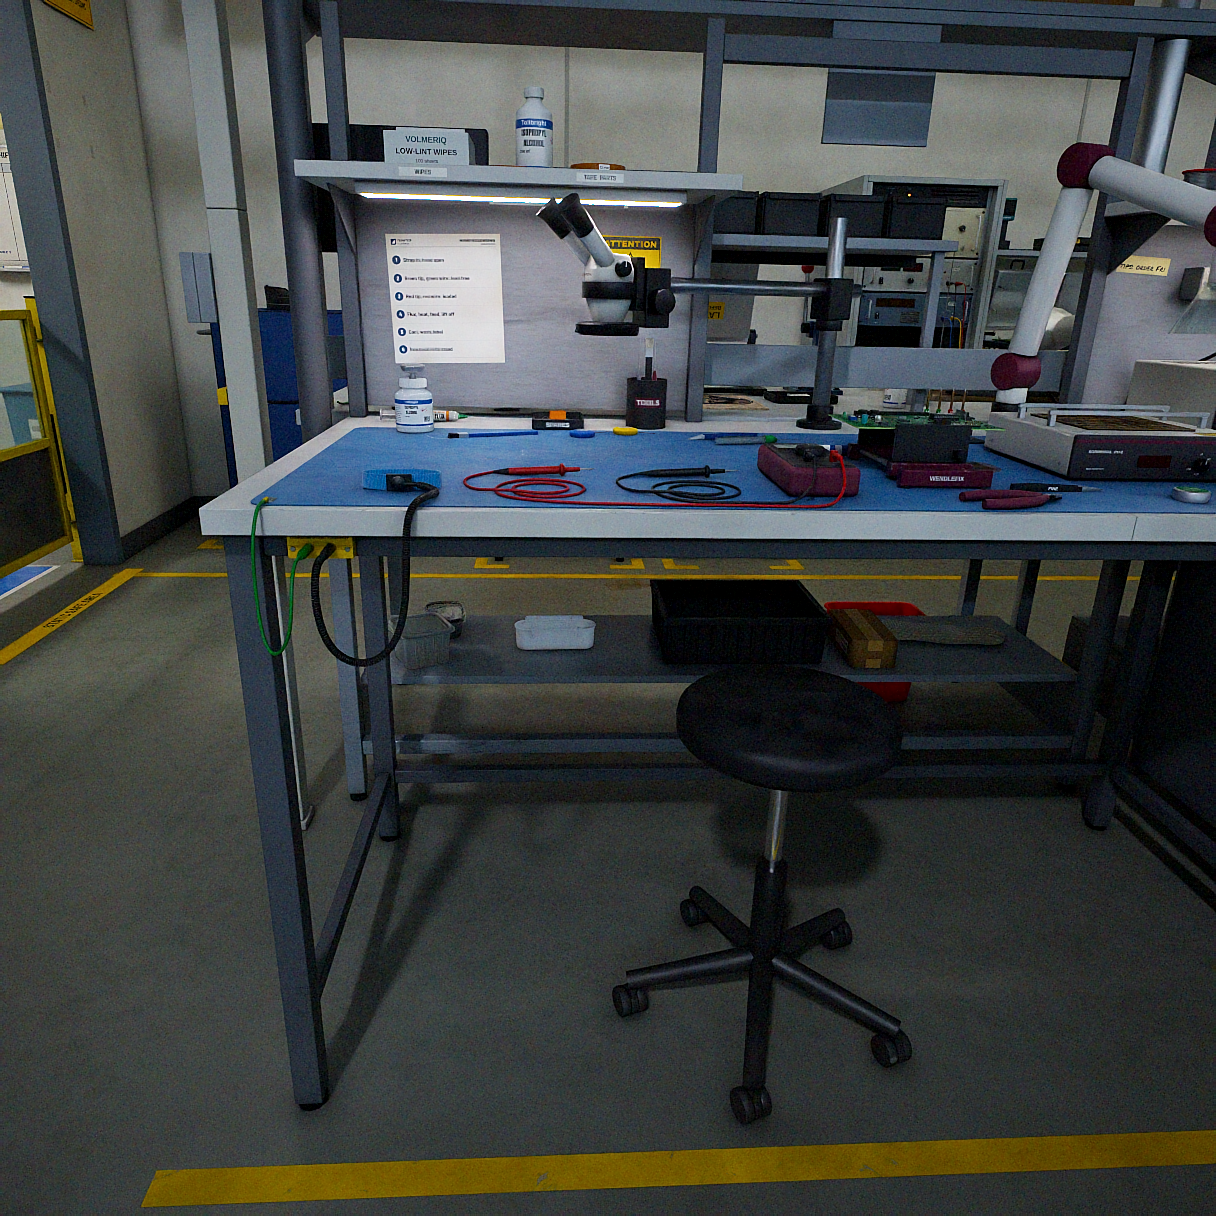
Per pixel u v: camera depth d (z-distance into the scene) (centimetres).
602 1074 133.6
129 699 250.0
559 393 164.2
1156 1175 120.2
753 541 102.7
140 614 314.2
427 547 100.6
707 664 207.9
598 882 177.2
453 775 184.8
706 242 155.3
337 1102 128.0
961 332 389.8
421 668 201.9
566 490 104.3
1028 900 174.9
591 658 209.7
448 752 200.7
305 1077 124.5
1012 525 99.7
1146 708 187.9
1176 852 191.5
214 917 164.8
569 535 97.0
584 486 106.1
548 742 201.3
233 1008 144.2
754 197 165.2
